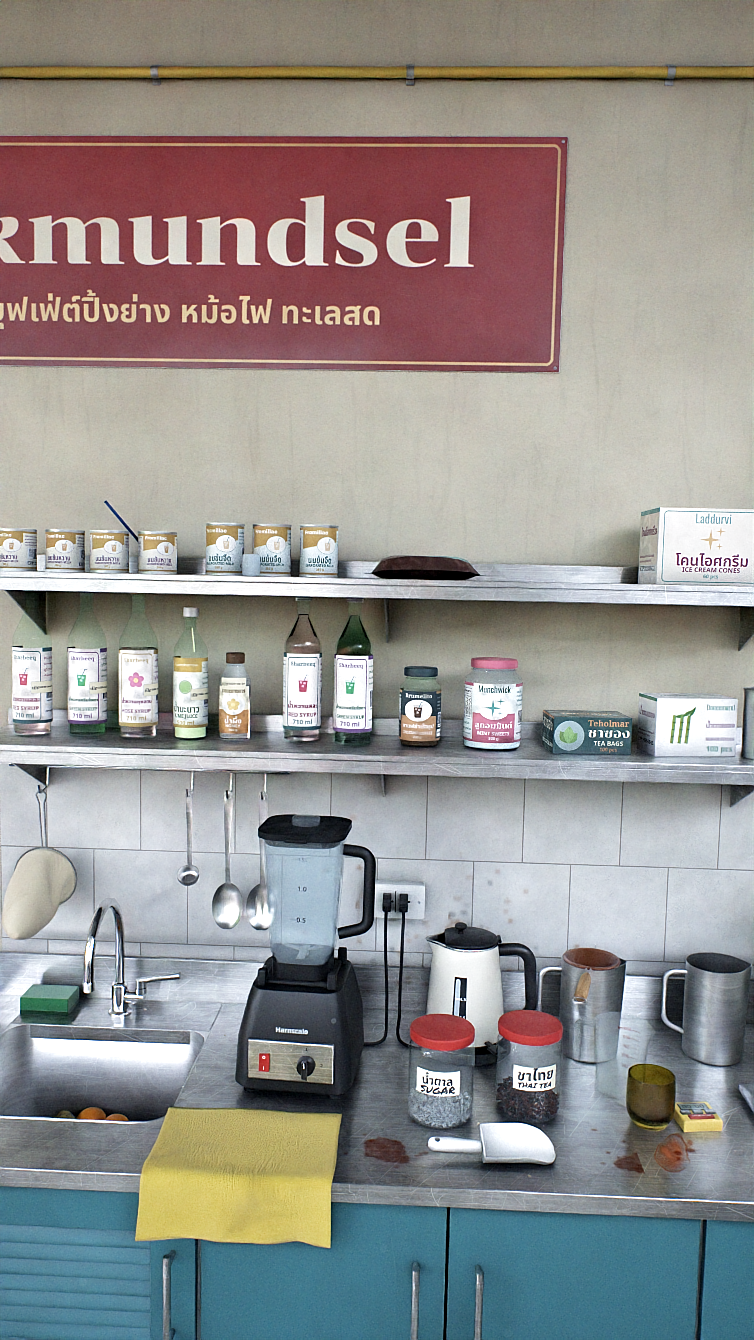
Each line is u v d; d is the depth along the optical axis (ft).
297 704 6.401
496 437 6.700
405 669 6.413
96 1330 5.204
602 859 6.903
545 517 6.732
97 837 7.048
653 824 6.867
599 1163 5.201
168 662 6.931
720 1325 5.026
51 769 7.020
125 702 6.420
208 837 7.013
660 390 6.627
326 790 6.947
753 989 6.896
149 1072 6.670
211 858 7.025
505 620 6.803
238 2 6.531
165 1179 4.998
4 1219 5.147
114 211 6.672
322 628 6.863
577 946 6.964
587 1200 4.931
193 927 7.074
